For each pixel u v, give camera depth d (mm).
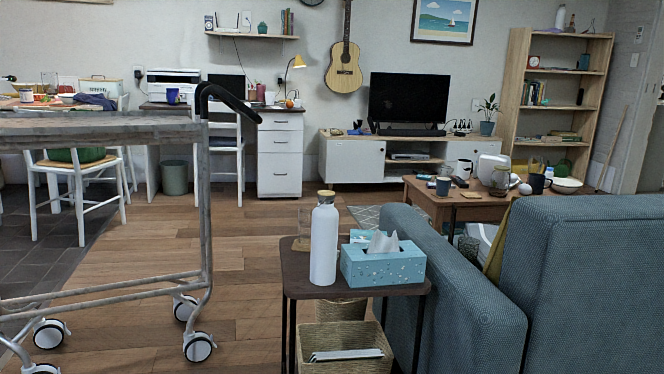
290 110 3491
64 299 2176
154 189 3697
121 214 3069
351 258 1259
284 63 3962
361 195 3961
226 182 4149
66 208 3335
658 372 1281
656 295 1196
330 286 1272
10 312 1678
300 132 3574
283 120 3523
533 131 4574
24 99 3015
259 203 3635
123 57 3715
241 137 3759
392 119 4107
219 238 2944
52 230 2945
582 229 1092
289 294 1235
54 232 2916
